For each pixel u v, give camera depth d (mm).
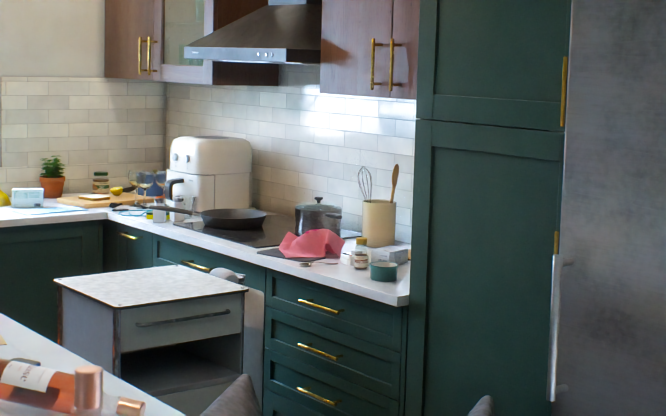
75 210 4429
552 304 2405
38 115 4846
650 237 2265
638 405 2306
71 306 3196
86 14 4956
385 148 3972
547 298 2646
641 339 2293
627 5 2289
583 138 2395
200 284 3257
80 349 3159
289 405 3525
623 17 2298
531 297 2687
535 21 2643
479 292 2830
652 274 2265
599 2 2346
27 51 4793
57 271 4372
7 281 4241
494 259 2783
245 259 3626
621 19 2302
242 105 4720
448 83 2892
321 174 4287
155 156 5247
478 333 2839
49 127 4885
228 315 3201
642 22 2261
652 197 2258
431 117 2938
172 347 3519
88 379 1239
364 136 4065
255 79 4411
